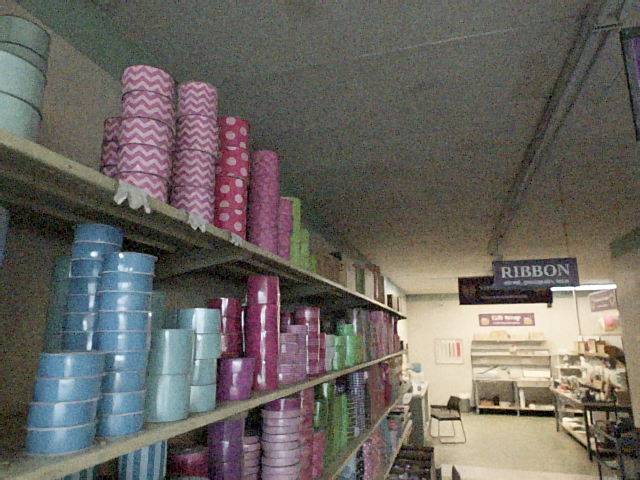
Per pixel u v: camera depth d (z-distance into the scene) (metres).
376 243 5.824
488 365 11.952
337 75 2.066
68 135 1.466
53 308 1.095
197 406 1.115
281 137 2.708
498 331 11.846
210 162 1.215
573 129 2.617
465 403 11.586
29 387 1.130
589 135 2.695
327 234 4.645
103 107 1.629
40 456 0.709
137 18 1.691
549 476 6.280
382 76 2.076
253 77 2.072
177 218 1.014
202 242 1.343
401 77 2.085
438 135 2.690
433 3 1.621
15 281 1.111
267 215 1.641
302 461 1.989
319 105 2.334
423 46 1.854
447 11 1.661
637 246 5.018
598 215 4.499
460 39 1.811
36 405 0.736
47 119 1.391
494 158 3.042
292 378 1.795
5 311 1.081
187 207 1.155
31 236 1.162
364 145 2.826
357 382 3.140
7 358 1.078
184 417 1.027
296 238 1.897
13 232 1.114
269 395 1.454
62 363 0.746
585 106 2.355
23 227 1.133
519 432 9.135
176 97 2.091
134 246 1.434
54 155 0.699
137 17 1.686
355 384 3.138
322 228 4.468
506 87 2.172
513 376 11.771
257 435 1.843
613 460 5.298
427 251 6.388
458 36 1.800
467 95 2.243
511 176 3.387
